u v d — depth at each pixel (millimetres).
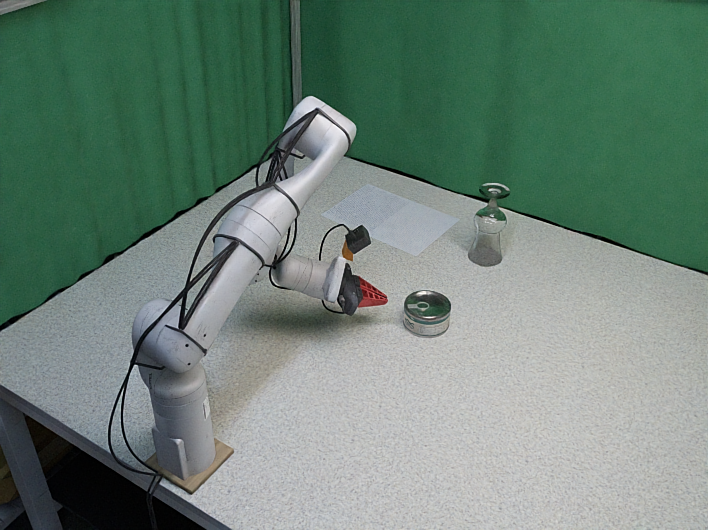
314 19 2107
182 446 1266
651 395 1504
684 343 1629
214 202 2052
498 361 1575
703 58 1598
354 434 1412
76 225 1722
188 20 1795
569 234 1956
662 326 1672
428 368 1555
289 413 1451
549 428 1432
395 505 1289
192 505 1287
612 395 1503
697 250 1817
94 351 1579
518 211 2036
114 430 1411
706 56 1593
